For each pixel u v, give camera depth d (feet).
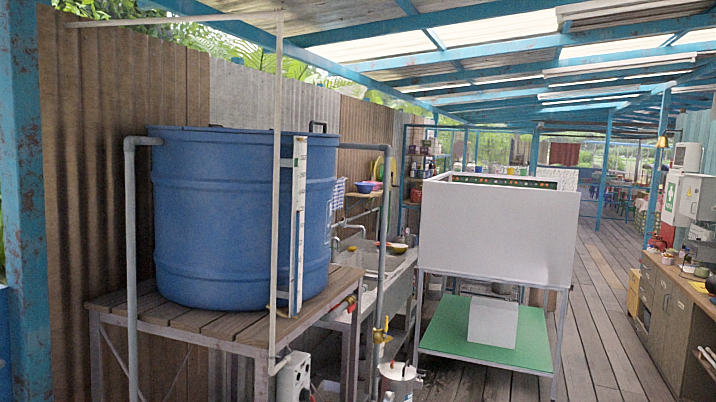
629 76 20.442
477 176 15.457
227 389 8.033
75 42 4.971
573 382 11.950
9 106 4.360
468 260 11.191
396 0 8.004
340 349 11.618
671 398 11.395
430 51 12.863
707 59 15.847
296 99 9.824
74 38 4.954
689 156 14.748
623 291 19.973
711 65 15.152
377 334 7.143
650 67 16.448
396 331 12.884
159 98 6.166
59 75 4.882
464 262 11.229
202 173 4.839
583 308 17.592
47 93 4.757
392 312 10.739
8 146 4.426
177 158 4.919
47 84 4.747
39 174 4.623
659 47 13.372
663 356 12.229
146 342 6.365
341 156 12.473
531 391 11.410
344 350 8.104
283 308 5.286
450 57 12.073
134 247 4.752
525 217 10.650
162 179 5.062
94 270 5.487
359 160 13.876
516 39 12.092
